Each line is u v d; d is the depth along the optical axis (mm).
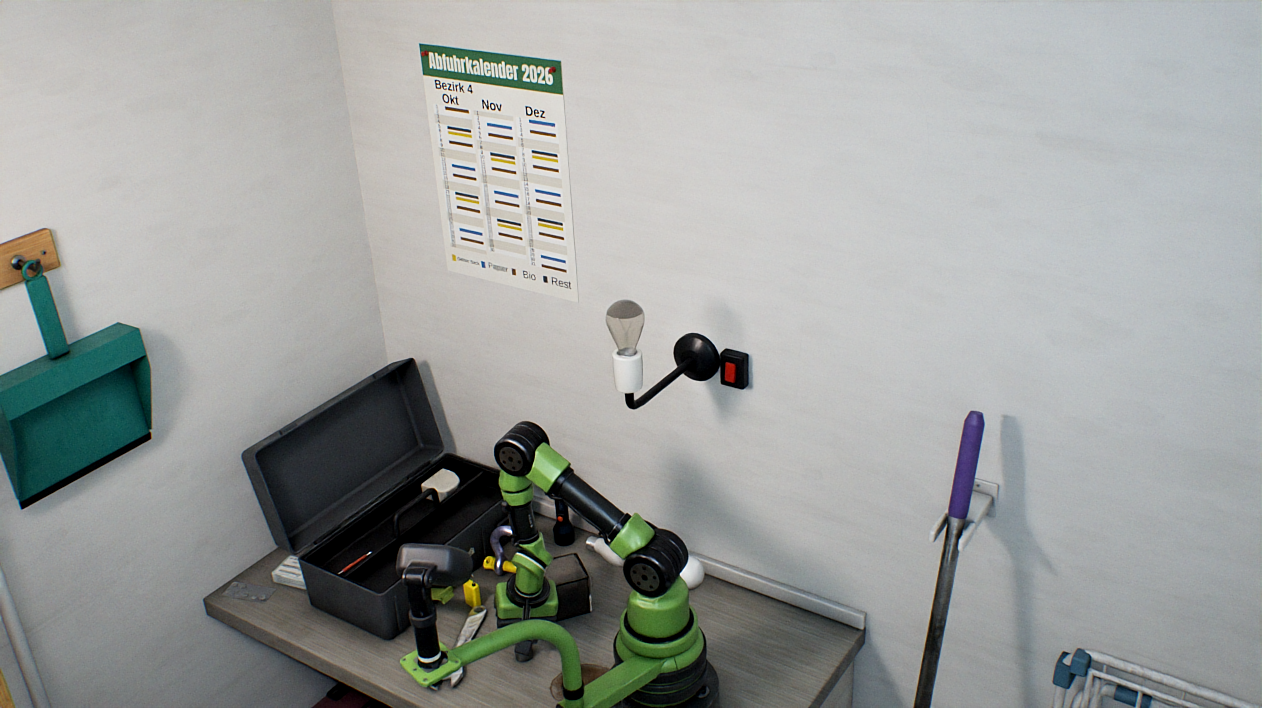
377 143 2218
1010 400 1720
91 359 1794
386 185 2251
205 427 2108
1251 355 1508
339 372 2355
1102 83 1472
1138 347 1584
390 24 2078
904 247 1712
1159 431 1616
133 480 2005
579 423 2229
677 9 1756
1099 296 1585
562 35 1888
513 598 1900
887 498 1911
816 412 1918
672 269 1959
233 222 2061
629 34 1819
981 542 1847
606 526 1756
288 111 2108
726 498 2103
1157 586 1713
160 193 1927
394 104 2152
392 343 2433
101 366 1810
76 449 1858
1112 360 1611
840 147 1703
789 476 2004
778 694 1910
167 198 1940
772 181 1787
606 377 2142
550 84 1938
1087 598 1785
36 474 1810
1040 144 1545
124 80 1831
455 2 1979
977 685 1967
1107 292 1577
